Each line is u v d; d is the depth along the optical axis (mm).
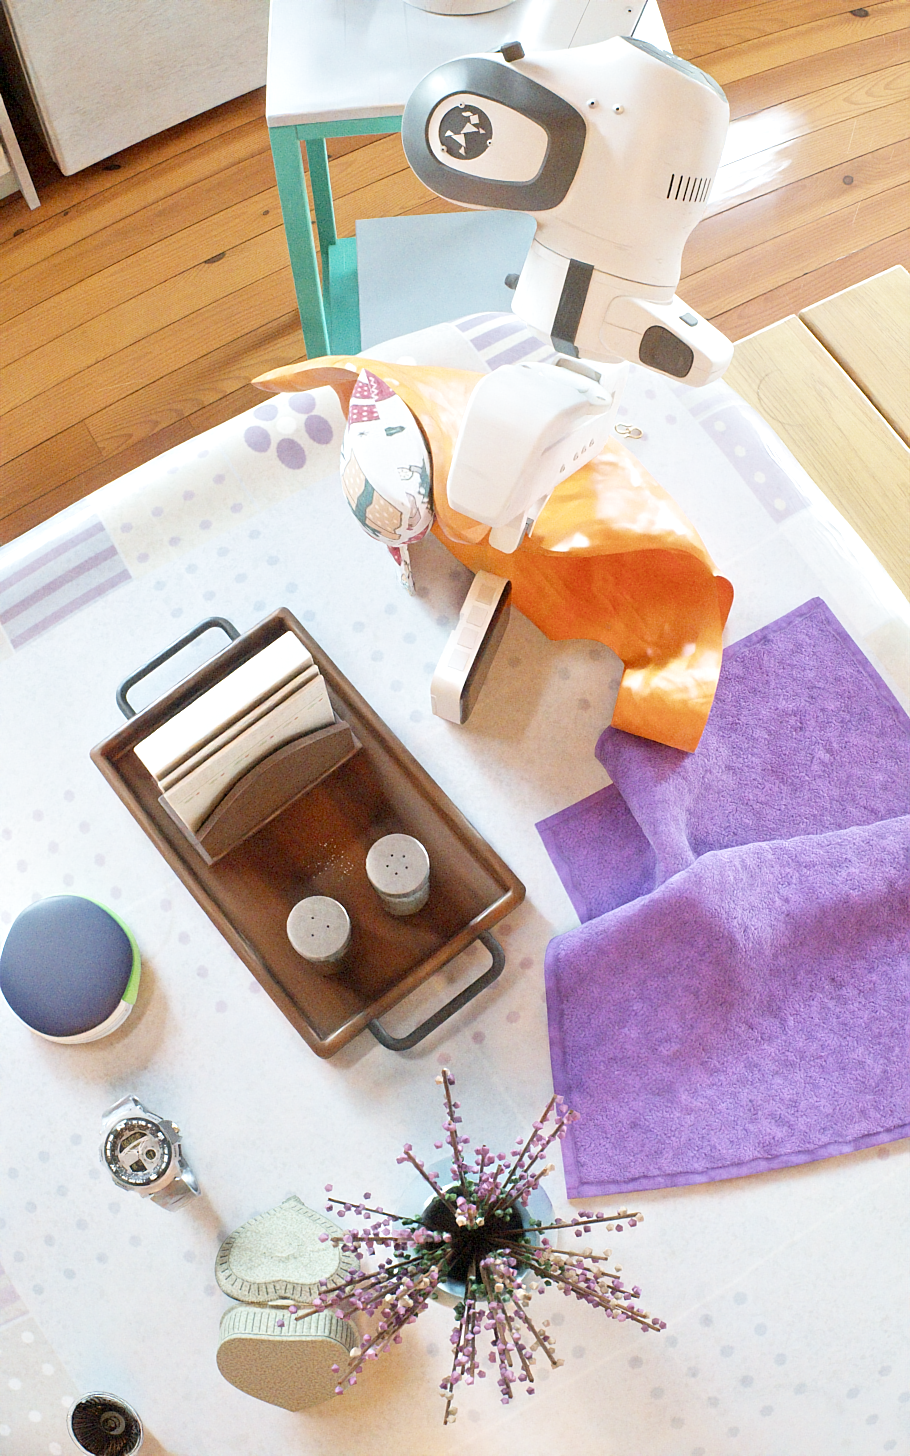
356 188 1987
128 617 913
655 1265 770
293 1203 776
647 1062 807
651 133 646
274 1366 699
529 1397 741
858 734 883
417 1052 815
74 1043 805
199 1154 791
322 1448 727
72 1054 811
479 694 895
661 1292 764
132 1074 808
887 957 831
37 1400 725
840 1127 794
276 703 760
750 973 815
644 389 973
